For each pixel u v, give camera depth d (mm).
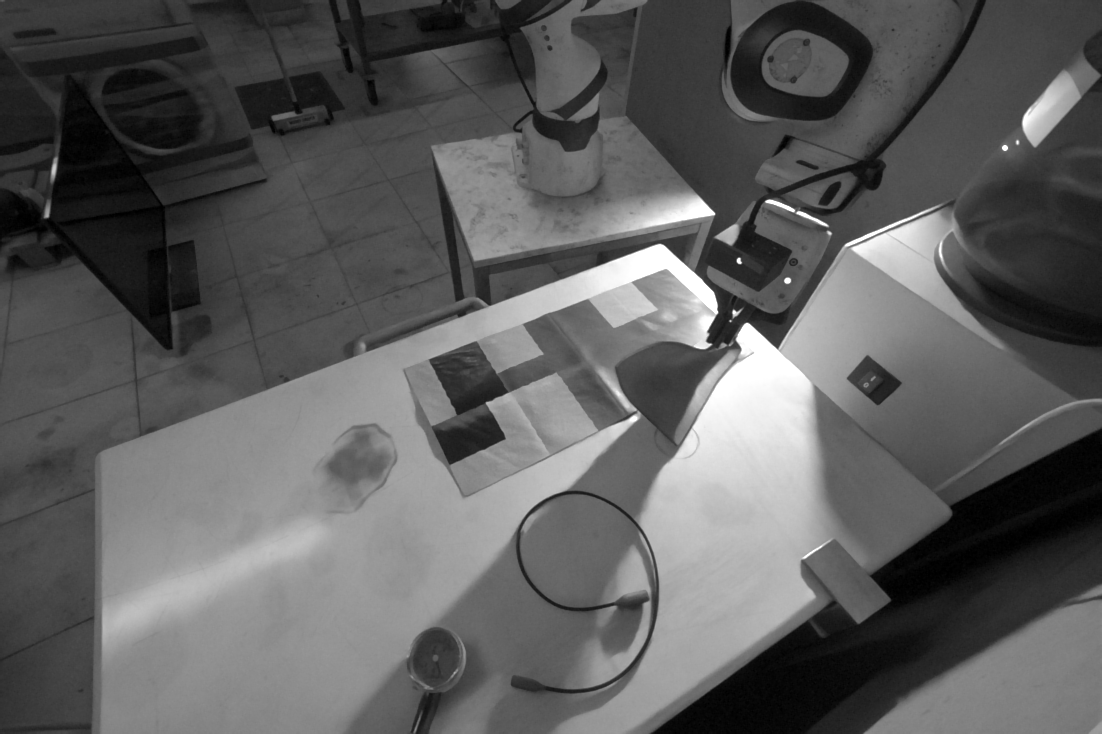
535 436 653
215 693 482
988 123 847
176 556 560
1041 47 766
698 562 557
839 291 738
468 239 873
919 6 416
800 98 447
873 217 1066
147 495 603
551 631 515
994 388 607
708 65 1288
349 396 692
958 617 641
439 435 651
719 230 1479
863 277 697
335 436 653
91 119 1889
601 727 466
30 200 1983
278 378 1772
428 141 2771
